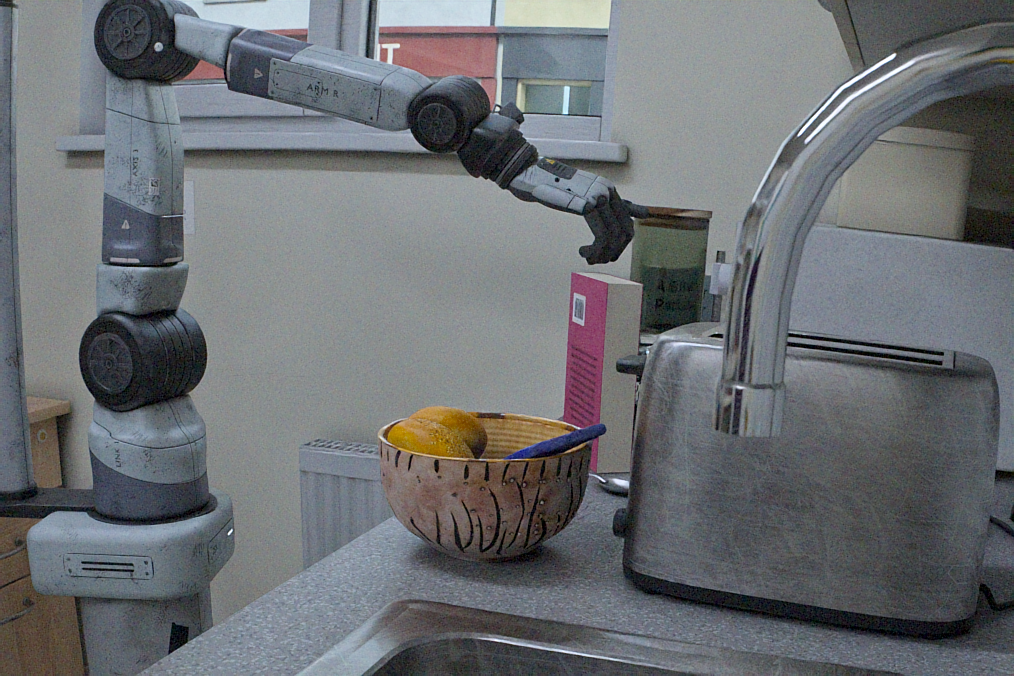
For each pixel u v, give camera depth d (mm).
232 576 2022
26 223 1886
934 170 1219
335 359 1844
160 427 1162
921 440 692
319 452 1792
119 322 1105
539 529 792
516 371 1789
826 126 334
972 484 702
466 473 747
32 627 1973
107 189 1078
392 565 788
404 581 759
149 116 1055
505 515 766
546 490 777
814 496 717
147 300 1121
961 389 686
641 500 759
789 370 702
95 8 1769
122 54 1020
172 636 1225
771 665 671
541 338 1764
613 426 1081
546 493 778
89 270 1888
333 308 1816
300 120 1833
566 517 815
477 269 1749
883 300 1178
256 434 1919
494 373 1797
